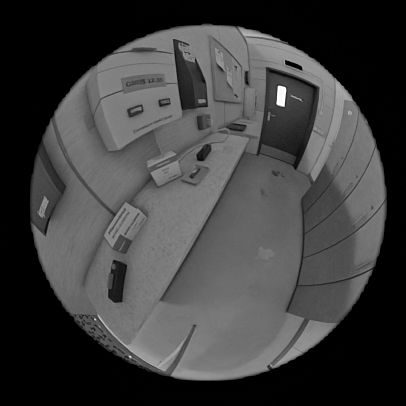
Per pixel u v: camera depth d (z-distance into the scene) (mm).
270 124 1545
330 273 265
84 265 119
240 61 366
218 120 635
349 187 282
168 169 294
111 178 205
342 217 351
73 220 104
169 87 131
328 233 498
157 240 214
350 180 263
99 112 59
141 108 115
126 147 213
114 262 147
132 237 209
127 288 135
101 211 196
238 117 1041
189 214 252
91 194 155
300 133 1279
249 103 988
